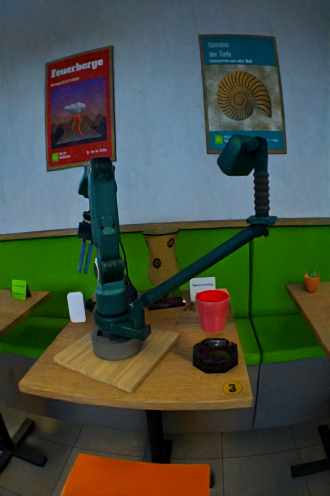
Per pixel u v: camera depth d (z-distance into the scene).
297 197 1.536
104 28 1.453
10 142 1.646
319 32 1.311
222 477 1.110
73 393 0.633
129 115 1.549
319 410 1.322
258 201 0.550
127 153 1.592
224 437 1.360
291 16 1.316
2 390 1.530
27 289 1.249
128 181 1.622
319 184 1.505
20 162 1.665
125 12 1.421
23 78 1.555
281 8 1.312
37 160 1.651
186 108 1.511
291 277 1.563
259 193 0.547
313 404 1.318
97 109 1.537
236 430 1.389
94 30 1.460
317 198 1.522
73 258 1.678
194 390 0.636
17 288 1.239
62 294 1.732
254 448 1.251
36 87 1.561
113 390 0.648
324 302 0.994
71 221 1.701
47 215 1.711
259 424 1.369
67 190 1.668
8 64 1.542
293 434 1.282
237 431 1.389
